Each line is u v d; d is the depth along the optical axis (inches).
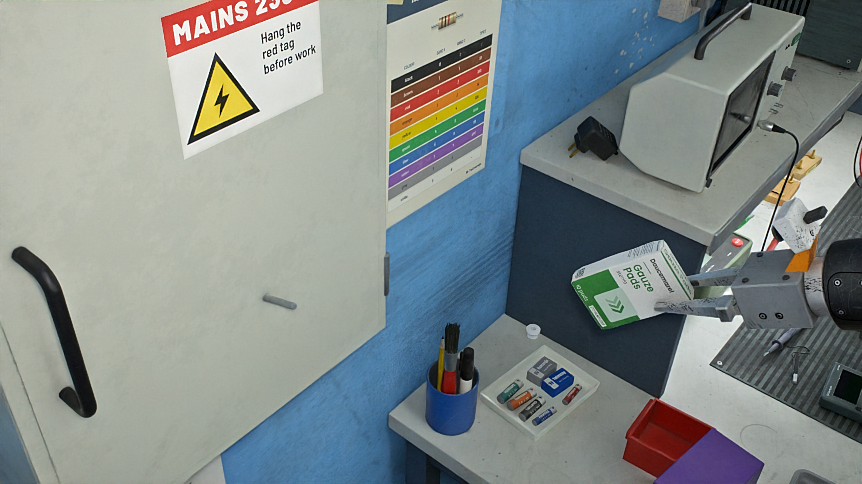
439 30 37.02
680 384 50.95
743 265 31.79
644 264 33.31
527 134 47.81
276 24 22.94
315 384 41.25
